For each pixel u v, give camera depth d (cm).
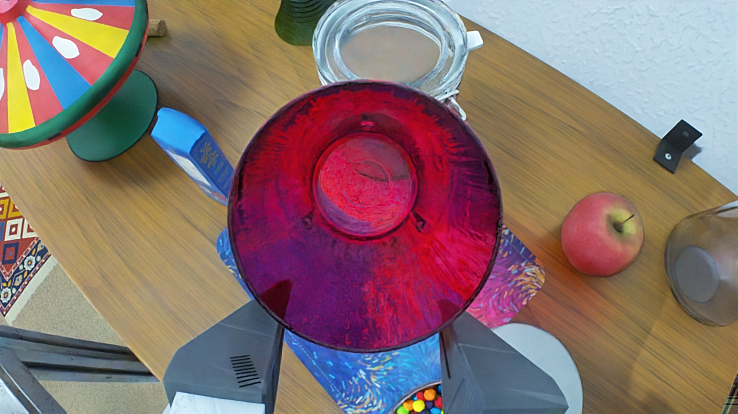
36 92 26.1
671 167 35.8
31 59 25.7
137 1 30.3
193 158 25.9
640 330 31.2
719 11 25.6
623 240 28.1
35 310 104.5
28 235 112.0
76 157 38.2
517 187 35.7
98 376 50.0
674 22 29.1
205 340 11.5
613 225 29.1
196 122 26.0
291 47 41.5
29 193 37.0
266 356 11.3
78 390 97.0
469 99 38.8
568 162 36.4
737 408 35.4
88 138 37.6
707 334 30.6
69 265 34.3
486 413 10.6
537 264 33.1
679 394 29.2
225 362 10.8
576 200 35.1
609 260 28.3
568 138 37.2
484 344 13.4
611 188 35.4
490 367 12.2
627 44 34.0
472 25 41.9
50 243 35.1
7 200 116.4
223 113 39.1
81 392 96.9
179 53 42.0
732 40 26.5
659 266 32.9
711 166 36.9
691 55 30.1
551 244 33.9
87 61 27.2
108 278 33.9
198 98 39.8
